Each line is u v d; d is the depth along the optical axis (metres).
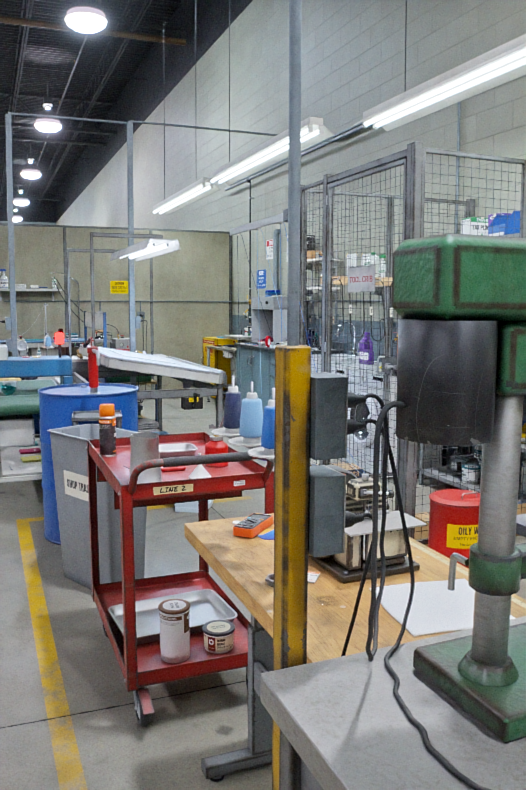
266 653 1.990
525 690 0.860
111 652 2.740
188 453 2.681
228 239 10.476
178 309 10.315
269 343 7.888
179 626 2.323
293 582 0.988
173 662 2.335
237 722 2.277
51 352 9.253
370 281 3.919
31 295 9.516
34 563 3.683
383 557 1.023
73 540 3.392
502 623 0.877
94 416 3.710
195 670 2.275
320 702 0.899
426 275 0.769
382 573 1.018
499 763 0.770
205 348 10.340
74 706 2.356
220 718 2.299
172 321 10.303
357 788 0.732
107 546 3.198
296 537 0.981
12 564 3.663
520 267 0.775
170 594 2.906
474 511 3.438
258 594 1.485
